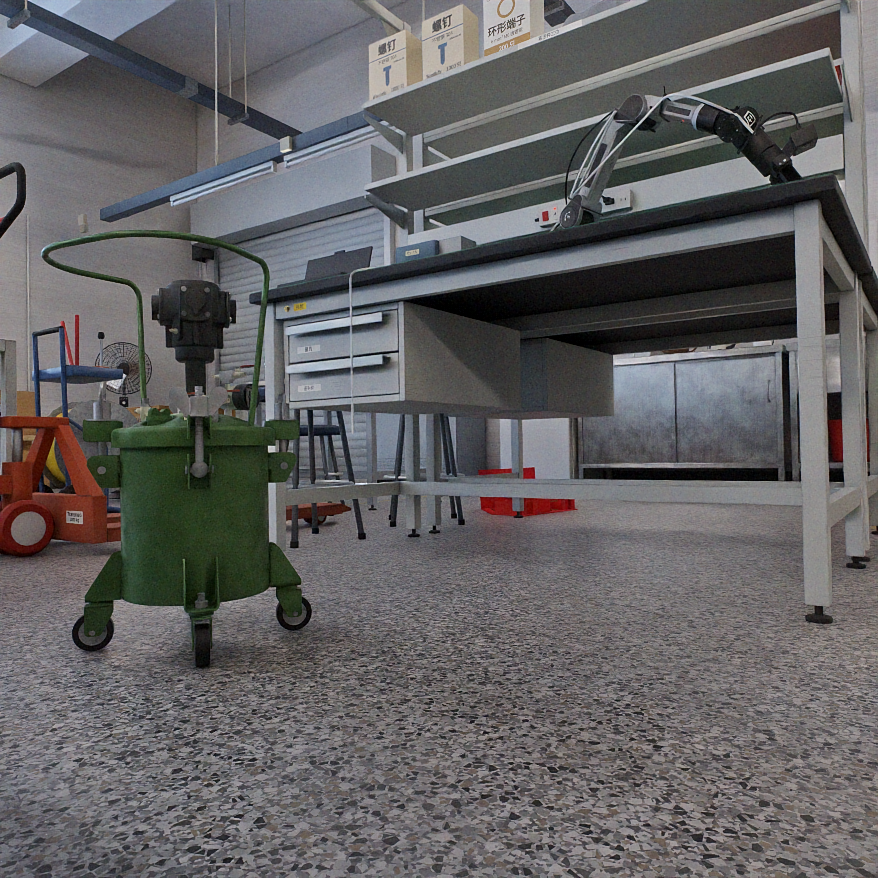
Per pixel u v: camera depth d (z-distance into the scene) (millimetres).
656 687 946
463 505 4031
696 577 1724
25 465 2300
